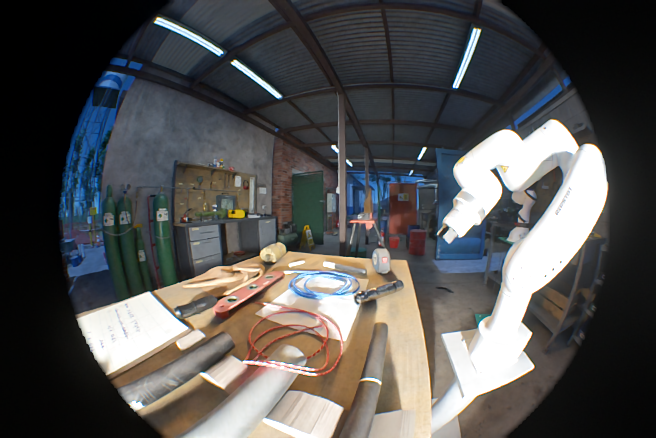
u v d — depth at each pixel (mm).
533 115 818
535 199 601
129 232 938
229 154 2688
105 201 583
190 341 118
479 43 604
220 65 1349
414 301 301
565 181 61
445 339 306
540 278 93
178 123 1534
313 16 763
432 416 216
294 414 68
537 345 344
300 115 3359
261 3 520
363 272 464
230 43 995
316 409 75
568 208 57
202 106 1853
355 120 2998
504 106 1271
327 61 1425
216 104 2077
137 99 689
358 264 562
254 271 402
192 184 1999
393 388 114
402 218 4702
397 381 123
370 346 158
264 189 3706
